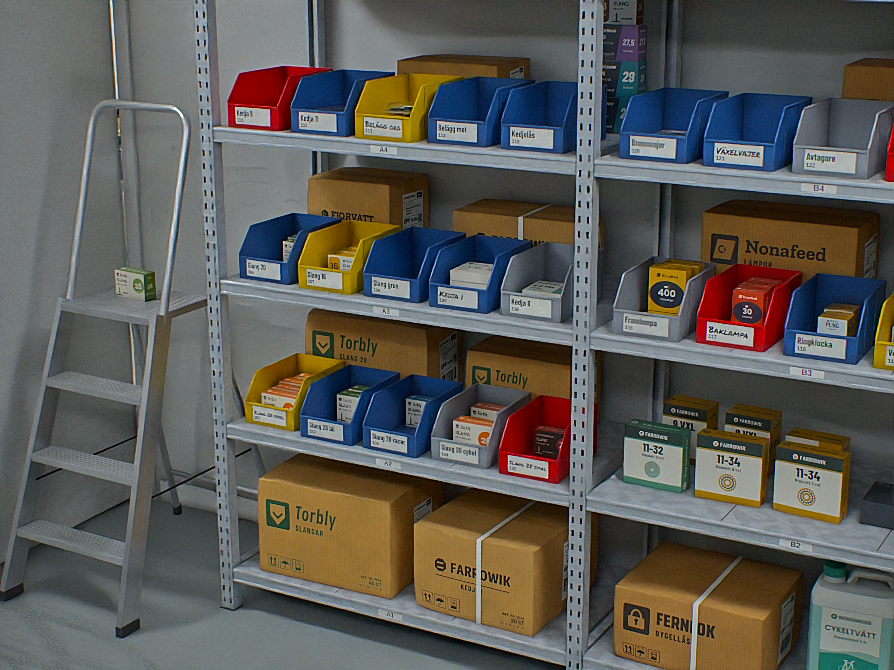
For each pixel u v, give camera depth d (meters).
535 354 3.821
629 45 3.517
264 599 4.130
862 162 3.002
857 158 3.005
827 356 3.137
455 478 3.620
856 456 3.666
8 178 4.168
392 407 3.847
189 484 4.742
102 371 4.610
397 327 3.938
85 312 4.040
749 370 3.189
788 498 3.340
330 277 3.687
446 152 3.417
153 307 4.024
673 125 3.422
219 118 3.732
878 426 3.621
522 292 3.526
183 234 4.510
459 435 3.702
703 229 3.468
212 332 3.869
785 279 3.381
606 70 3.561
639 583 3.525
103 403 4.633
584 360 3.370
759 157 3.096
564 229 3.659
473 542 3.675
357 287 3.692
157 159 4.489
